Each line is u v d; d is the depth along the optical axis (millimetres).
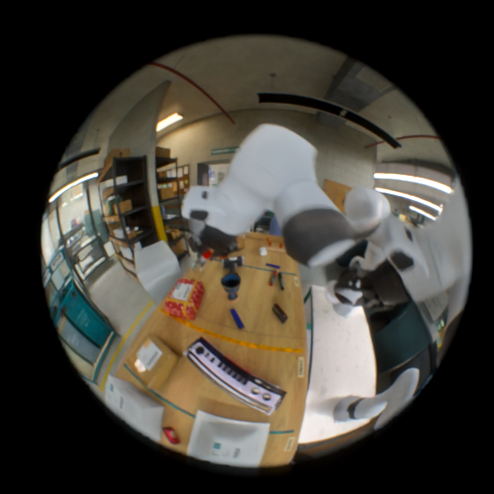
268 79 479
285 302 596
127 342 577
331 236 108
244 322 484
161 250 891
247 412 144
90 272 1015
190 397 155
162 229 1421
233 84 589
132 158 598
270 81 523
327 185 2059
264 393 174
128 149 566
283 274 797
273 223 1685
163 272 771
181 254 2136
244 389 183
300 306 573
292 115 1375
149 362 175
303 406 150
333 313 611
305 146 88
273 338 422
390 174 1457
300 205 132
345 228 107
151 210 1200
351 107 447
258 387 191
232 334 426
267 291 660
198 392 184
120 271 1484
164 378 173
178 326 405
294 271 831
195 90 541
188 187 2629
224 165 7142
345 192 1991
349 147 1450
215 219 164
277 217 179
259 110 1409
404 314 467
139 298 1180
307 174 140
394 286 78
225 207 152
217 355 271
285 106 1194
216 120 1611
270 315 525
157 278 730
